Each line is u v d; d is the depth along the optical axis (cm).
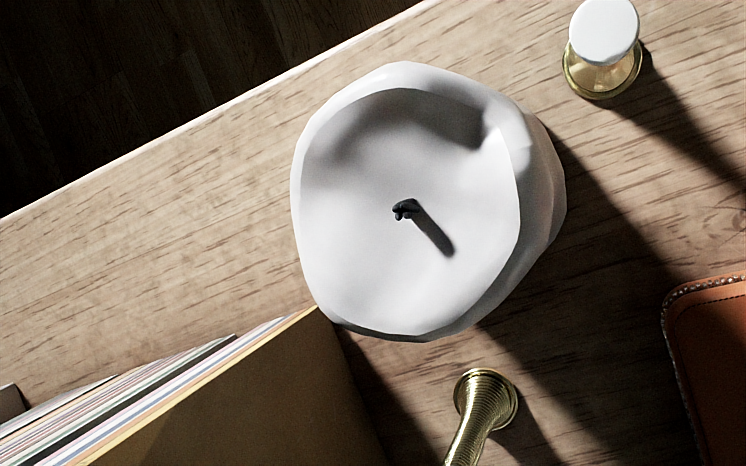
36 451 17.3
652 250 20.9
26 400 31.2
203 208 26.1
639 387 21.8
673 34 19.6
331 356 24.1
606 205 21.1
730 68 19.3
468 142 15.6
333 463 21.8
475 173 15.5
